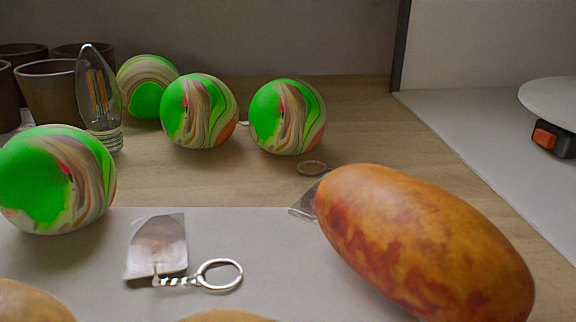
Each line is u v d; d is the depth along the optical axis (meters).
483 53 0.524
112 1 0.539
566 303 0.215
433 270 0.166
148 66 0.412
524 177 0.328
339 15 0.579
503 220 0.281
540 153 0.367
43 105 0.379
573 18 0.516
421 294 0.169
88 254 0.244
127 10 0.546
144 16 0.552
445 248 0.167
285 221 0.276
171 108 0.346
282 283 0.224
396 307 0.210
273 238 0.259
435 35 0.507
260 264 0.238
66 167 0.235
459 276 0.161
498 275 0.160
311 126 0.341
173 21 0.559
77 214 0.244
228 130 0.366
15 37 0.546
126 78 0.409
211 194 0.307
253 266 0.236
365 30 0.593
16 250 0.246
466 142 0.387
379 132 0.417
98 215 0.260
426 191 0.195
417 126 0.432
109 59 0.466
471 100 0.498
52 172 0.231
